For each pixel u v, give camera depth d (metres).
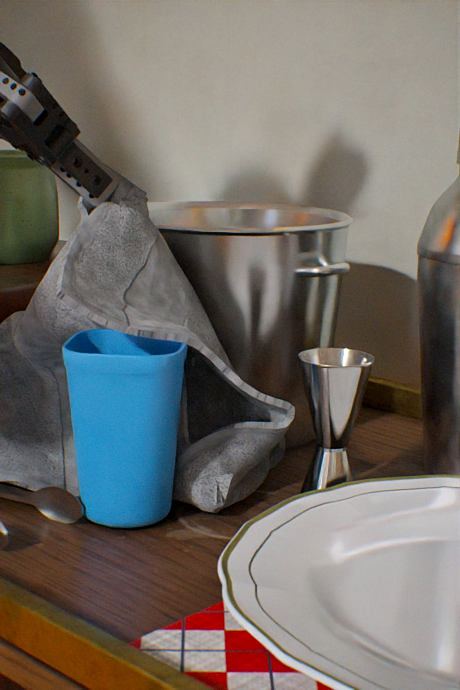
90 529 0.603
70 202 1.171
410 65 0.858
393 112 0.876
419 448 0.753
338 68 0.906
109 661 0.427
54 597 0.521
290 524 0.558
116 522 0.596
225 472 0.626
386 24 0.868
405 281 0.892
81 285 0.598
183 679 0.408
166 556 0.570
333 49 0.907
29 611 0.461
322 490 0.598
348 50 0.897
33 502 0.621
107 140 1.116
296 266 0.700
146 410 0.577
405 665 0.439
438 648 0.459
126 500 0.592
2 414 0.669
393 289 0.901
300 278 0.704
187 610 0.511
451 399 0.666
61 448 0.668
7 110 0.552
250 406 0.670
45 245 0.987
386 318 0.910
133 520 0.596
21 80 0.557
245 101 0.981
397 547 0.561
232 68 0.986
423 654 0.454
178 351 0.579
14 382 0.693
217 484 0.616
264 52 0.958
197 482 0.618
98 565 0.557
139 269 0.637
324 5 0.906
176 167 1.054
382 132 0.886
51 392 0.697
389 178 0.888
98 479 0.591
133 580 0.541
